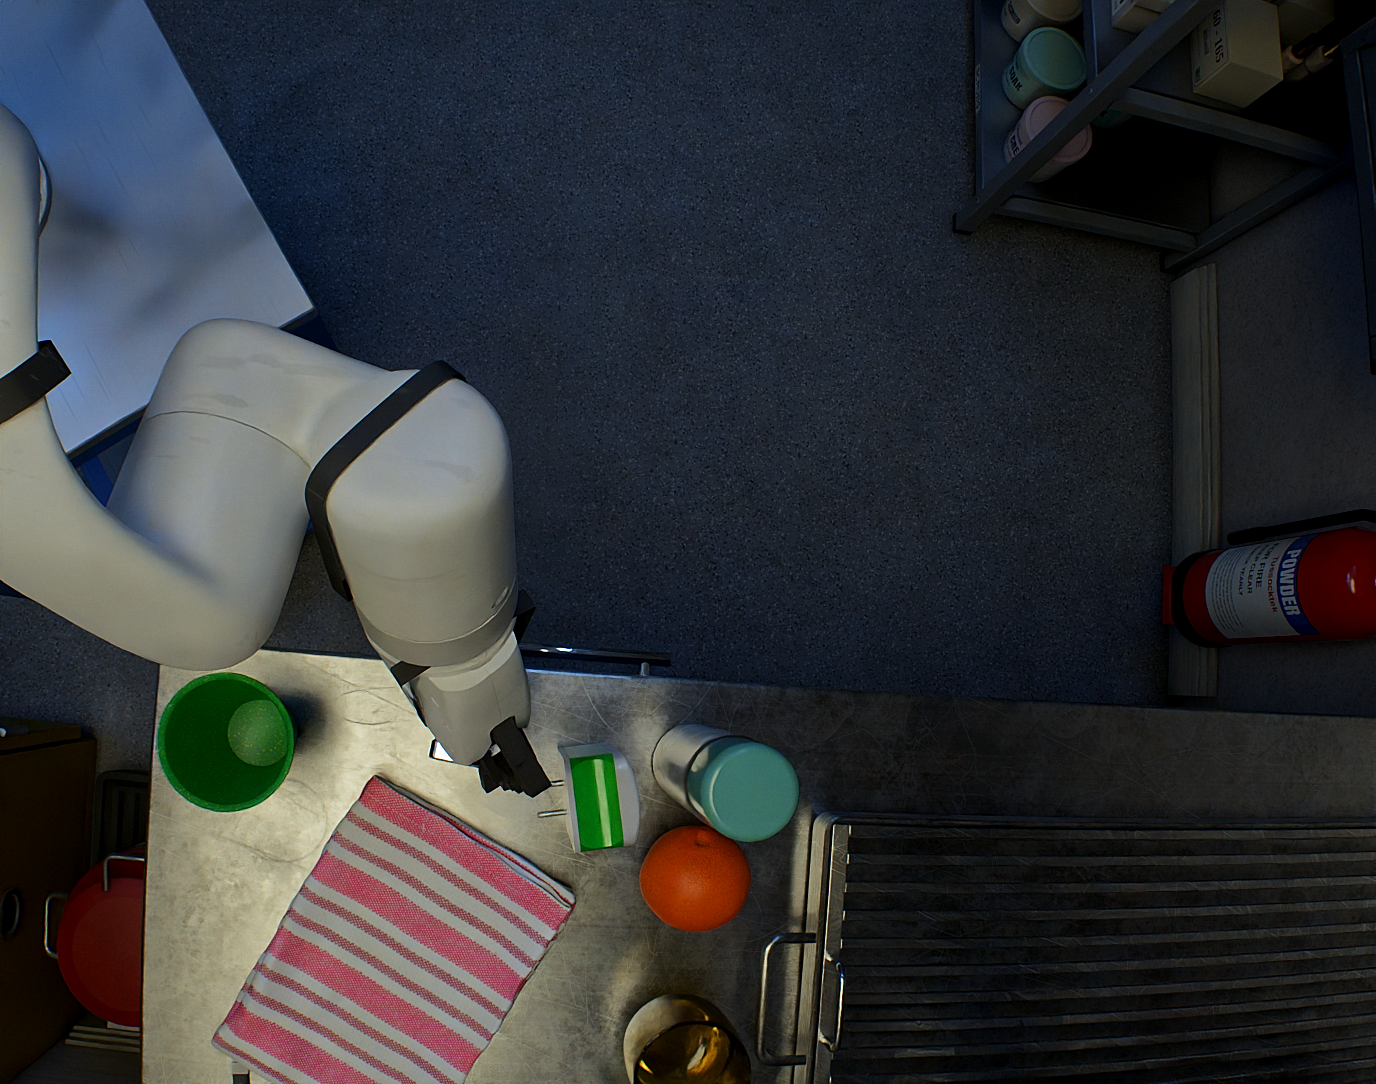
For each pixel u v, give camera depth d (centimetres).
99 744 152.4
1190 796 83.9
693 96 176.9
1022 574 179.6
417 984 71.6
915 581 176.2
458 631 45.9
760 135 178.4
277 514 38.4
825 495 174.8
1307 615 130.0
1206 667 173.0
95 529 31.3
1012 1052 76.3
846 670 173.0
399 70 168.7
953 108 185.2
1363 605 122.7
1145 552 184.0
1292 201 155.1
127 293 72.8
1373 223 99.8
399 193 167.1
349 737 73.4
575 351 169.8
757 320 175.4
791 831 78.1
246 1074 69.7
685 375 172.5
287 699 72.9
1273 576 135.3
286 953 69.6
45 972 132.8
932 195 182.8
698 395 172.6
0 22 72.4
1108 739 83.0
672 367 172.3
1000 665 177.5
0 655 150.7
